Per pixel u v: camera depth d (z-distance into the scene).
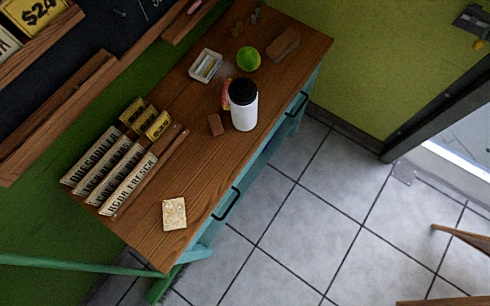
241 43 0.935
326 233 1.471
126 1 0.602
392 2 0.900
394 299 1.357
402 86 1.154
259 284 1.393
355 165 1.597
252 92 0.664
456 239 1.446
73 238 0.973
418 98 1.154
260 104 0.852
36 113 0.559
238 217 1.510
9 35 0.423
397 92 1.196
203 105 0.856
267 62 0.906
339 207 1.517
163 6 0.701
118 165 0.715
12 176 0.590
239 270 1.418
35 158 0.614
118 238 1.284
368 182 1.561
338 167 1.595
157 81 0.890
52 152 0.689
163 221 0.720
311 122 1.698
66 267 0.766
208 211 0.743
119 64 0.628
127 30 0.647
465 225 1.469
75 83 0.582
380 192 1.540
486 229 1.460
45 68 0.532
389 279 1.388
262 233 1.478
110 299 1.384
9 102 0.510
